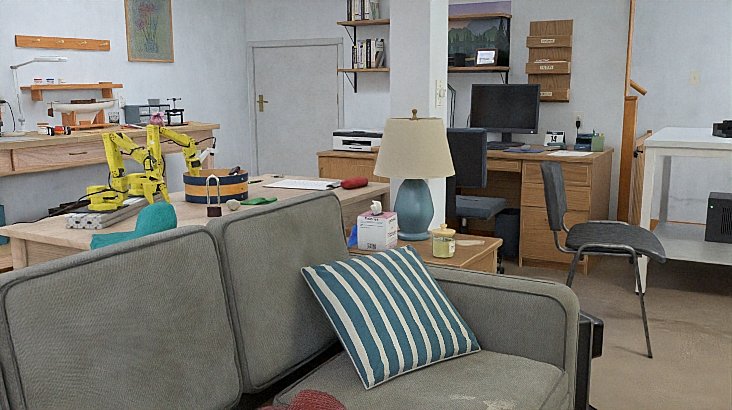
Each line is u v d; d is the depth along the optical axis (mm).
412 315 1817
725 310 3533
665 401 2546
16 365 1200
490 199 4399
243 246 1693
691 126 5167
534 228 4258
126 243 1436
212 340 1576
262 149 6097
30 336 1208
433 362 1811
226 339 1616
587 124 4646
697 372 2794
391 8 2697
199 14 5459
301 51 5713
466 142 3979
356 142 5247
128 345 1378
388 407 1615
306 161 5877
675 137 3756
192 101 5477
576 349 1946
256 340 1725
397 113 2762
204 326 1556
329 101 5657
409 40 2681
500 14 4583
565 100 4685
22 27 4161
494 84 4743
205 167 4871
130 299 1379
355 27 5409
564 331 1893
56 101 4184
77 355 1273
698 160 5182
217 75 5704
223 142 5843
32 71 4244
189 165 2597
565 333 1890
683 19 5072
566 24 4597
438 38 2704
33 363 1209
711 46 5011
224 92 5798
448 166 2481
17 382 1194
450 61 5061
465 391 1683
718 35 4976
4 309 1189
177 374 1487
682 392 2617
